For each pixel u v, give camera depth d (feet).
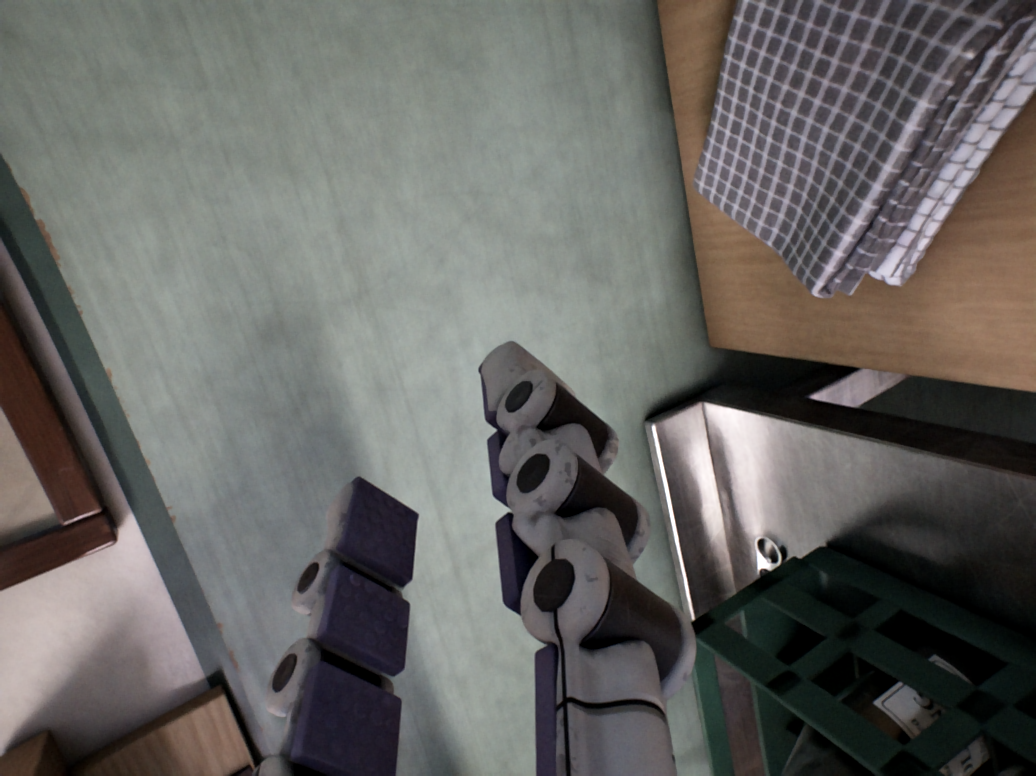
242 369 1.446
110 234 1.301
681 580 2.104
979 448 1.418
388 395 1.607
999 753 1.317
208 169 1.362
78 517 1.290
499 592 1.841
